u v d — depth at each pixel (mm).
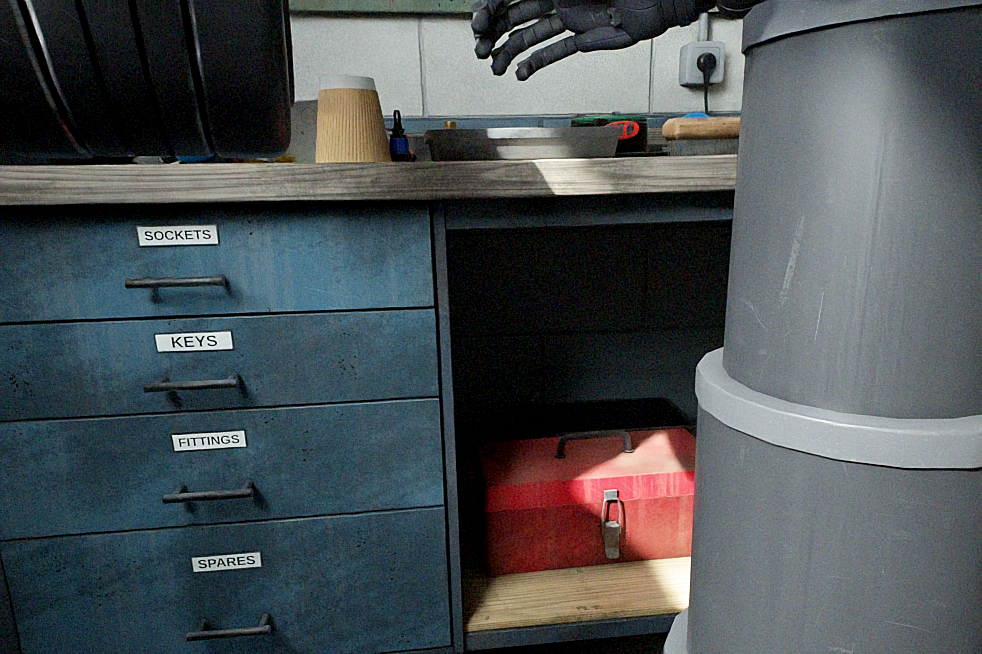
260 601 965
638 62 1463
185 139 267
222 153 285
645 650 1254
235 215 826
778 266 291
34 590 921
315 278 856
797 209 279
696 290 1613
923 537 276
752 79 297
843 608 292
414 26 1394
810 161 271
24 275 816
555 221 874
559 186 819
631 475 1146
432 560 980
